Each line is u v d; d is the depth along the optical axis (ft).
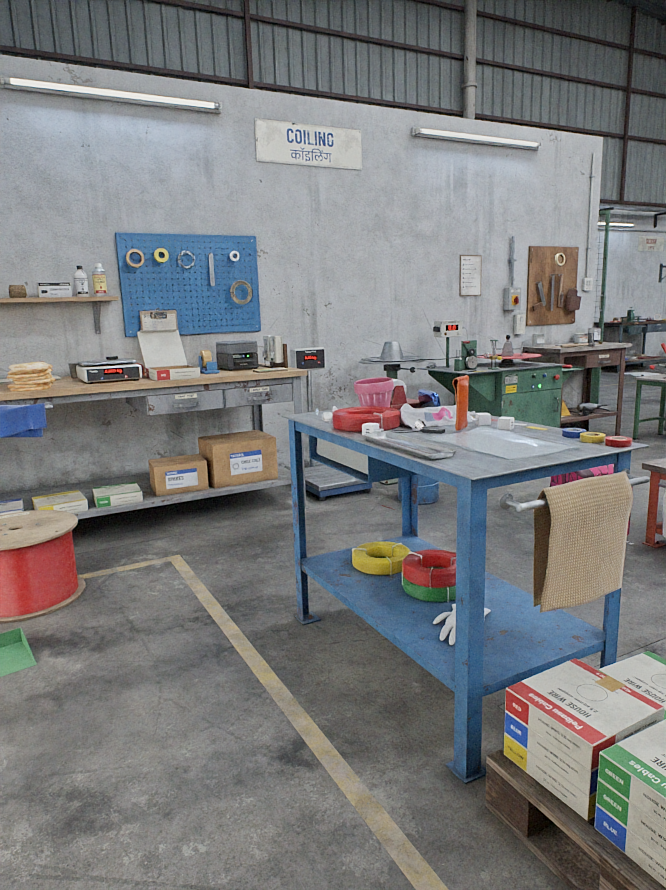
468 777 5.378
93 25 23.006
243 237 13.680
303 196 14.220
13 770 5.666
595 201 18.380
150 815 5.105
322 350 14.451
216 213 13.389
